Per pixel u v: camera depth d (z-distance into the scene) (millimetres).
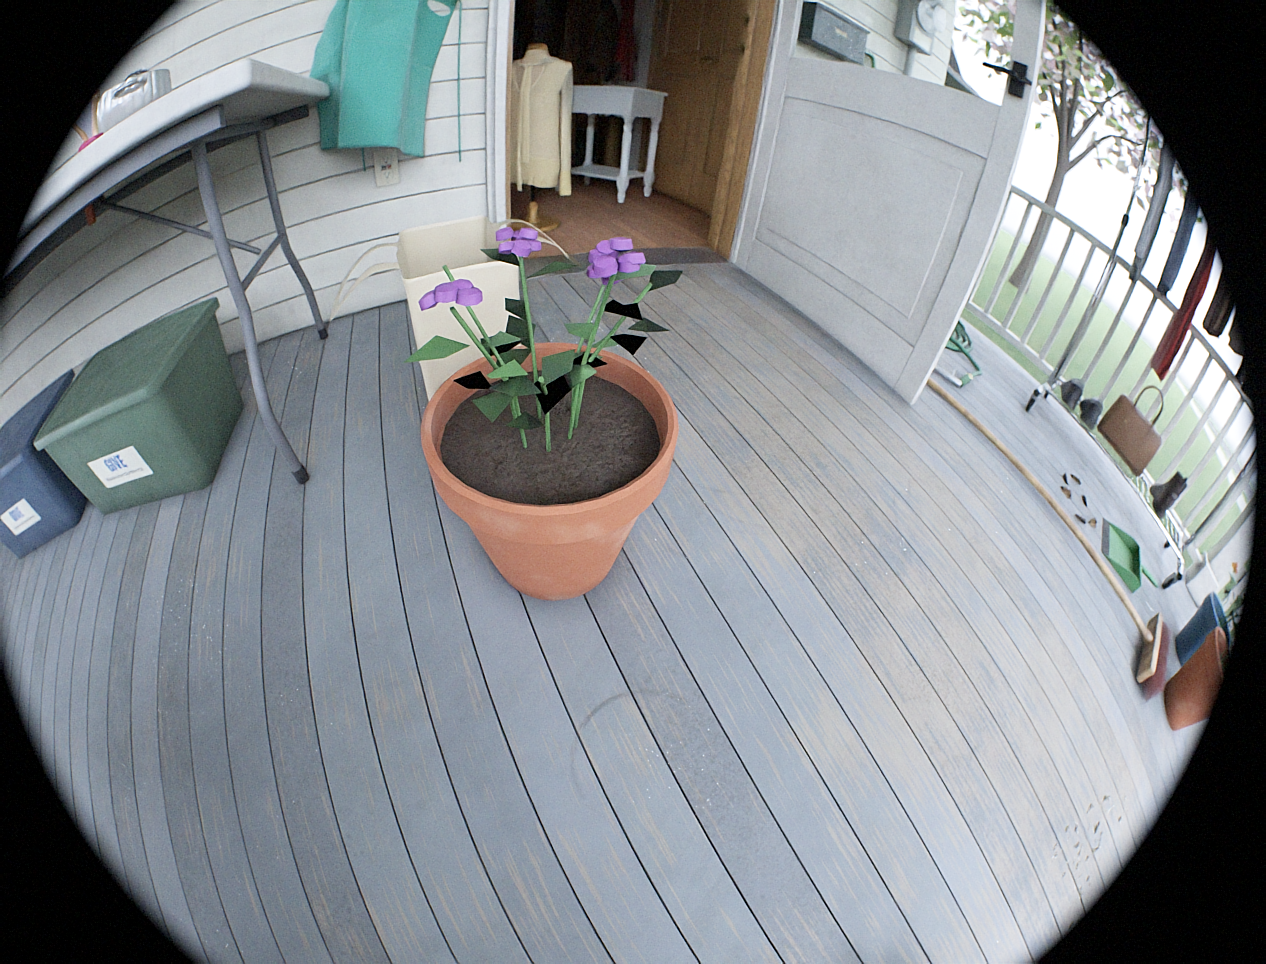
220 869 250
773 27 935
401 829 386
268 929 216
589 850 402
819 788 457
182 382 585
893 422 1027
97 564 496
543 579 559
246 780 365
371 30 530
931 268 879
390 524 701
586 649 591
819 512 795
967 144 614
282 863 301
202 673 449
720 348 1168
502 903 341
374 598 604
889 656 594
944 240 809
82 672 334
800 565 711
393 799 411
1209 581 497
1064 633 593
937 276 871
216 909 197
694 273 1544
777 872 378
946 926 259
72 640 360
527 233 399
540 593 613
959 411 1108
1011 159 527
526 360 601
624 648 596
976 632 616
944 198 753
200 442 659
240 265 888
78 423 399
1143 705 405
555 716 522
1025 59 328
